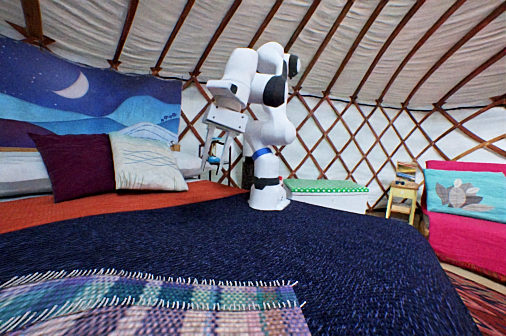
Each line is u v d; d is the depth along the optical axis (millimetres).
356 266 473
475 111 2350
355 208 2089
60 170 846
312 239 661
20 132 1188
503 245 1342
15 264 433
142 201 971
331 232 711
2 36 1158
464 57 1896
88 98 1387
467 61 1928
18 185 859
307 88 2634
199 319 291
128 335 262
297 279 440
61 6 1182
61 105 1282
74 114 1330
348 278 425
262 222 815
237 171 2531
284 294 375
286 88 624
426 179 1763
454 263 1536
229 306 337
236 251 577
